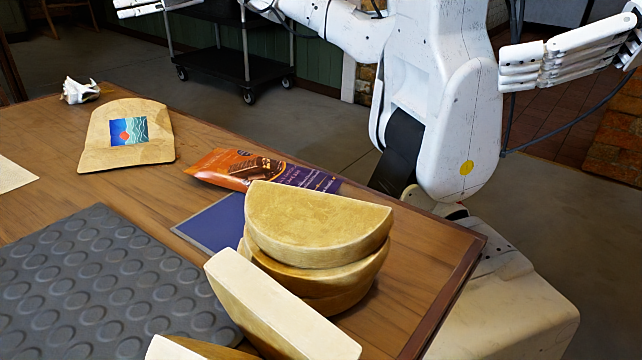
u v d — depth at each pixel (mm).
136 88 2845
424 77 696
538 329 832
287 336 274
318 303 349
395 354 340
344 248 326
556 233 1686
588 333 1275
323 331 276
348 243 326
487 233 1069
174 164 579
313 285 336
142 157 572
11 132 639
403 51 684
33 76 2958
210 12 2566
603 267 1527
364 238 331
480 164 713
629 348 1235
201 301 373
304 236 333
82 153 585
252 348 339
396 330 360
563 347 937
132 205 496
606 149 2026
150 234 453
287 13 861
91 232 445
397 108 785
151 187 529
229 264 320
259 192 379
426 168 678
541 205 1851
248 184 504
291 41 2761
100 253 419
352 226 339
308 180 509
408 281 410
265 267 346
